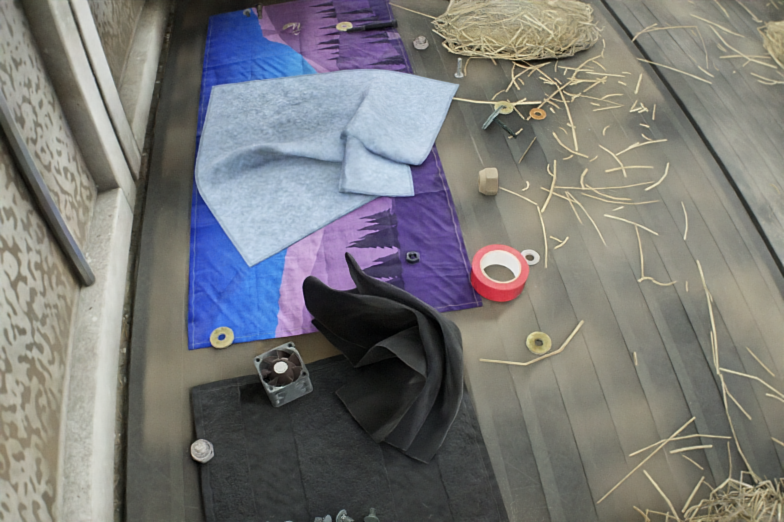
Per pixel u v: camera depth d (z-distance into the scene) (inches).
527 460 21.48
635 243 27.00
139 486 21.32
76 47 23.33
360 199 28.91
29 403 18.42
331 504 20.64
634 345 23.91
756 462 20.47
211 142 31.85
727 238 26.95
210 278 26.73
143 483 21.39
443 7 39.15
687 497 20.01
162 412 23.13
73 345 23.03
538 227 27.75
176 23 39.98
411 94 33.32
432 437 21.62
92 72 25.79
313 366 23.87
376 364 23.69
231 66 36.04
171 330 25.35
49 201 21.16
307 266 26.86
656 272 26.01
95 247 26.04
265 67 35.74
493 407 22.79
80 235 25.29
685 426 21.72
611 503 20.26
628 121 31.91
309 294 24.14
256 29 38.41
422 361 22.07
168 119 33.57
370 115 29.94
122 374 24.90
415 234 27.67
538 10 34.05
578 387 23.05
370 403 22.70
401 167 29.99
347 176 28.83
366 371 23.50
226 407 22.96
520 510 20.40
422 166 30.16
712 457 20.80
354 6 39.46
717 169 29.65
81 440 20.65
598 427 22.03
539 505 20.46
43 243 21.46
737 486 20.02
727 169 29.68
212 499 20.83
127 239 28.28
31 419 18.33
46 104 22.65
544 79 33.91
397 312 22.69
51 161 22.91
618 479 20.77
